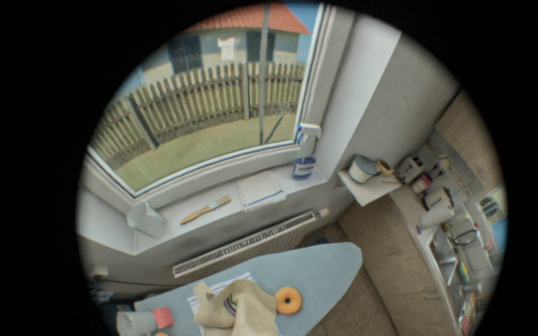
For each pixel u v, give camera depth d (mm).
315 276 484
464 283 569
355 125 356
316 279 479
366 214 1086
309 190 602
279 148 504
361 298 1251
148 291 693
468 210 634
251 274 453
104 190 193
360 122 343
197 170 401
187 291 381
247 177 546
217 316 300
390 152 635
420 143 726
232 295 396
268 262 483
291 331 383
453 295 517
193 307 360
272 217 665
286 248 1102
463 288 547
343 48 216
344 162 523
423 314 697
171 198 404
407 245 787
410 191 863
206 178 432
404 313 895
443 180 729
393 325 1117
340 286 477
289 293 408
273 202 516
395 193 806
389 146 565
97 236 175
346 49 218
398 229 831
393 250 919
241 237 694
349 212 1281
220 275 433
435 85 238
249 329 302
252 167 507
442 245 753
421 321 713
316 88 315
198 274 597
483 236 523
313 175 609
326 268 503
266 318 382
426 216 676
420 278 718
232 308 376
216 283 416
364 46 176
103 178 176
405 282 856
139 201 323
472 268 574
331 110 406
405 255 819
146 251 352
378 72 201
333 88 343
